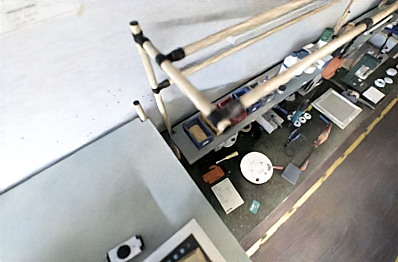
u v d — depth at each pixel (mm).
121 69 656
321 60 1310
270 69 1350
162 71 785
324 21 1431
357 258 1651
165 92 893
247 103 395
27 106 540
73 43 501
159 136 783
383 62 2006
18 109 529
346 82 1820
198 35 762
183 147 1020
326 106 1653
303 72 1334
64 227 599
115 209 630
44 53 474
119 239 582
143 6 547
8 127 546
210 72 1000
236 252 562
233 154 1394
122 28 556
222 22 790
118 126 856
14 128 560
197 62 879
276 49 1273
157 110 953
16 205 635
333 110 1629
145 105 870
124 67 658
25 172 703
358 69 1720
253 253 1693
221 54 848
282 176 1327
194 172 1353
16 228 596
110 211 627
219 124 365
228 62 1035
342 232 1769
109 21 519
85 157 734
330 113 1611
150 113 935
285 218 1848
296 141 1480
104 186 672
